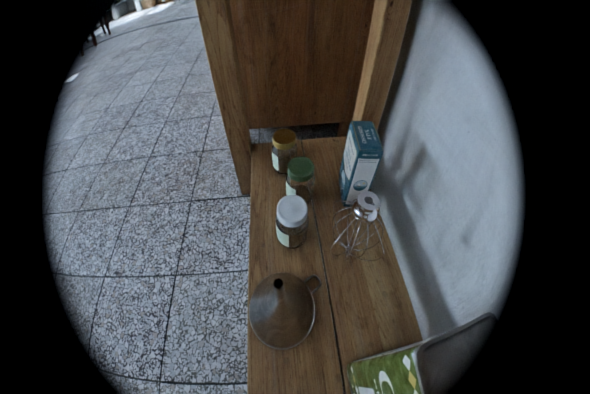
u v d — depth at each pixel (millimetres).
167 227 694
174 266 615
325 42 618
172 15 2730
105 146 976
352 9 554
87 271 602
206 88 1253
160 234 679
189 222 704
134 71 1531
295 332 340
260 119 794
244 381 450
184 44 1813
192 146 934
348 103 772
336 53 643
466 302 342
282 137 521
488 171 291
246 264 615
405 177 536
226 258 627
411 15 424
